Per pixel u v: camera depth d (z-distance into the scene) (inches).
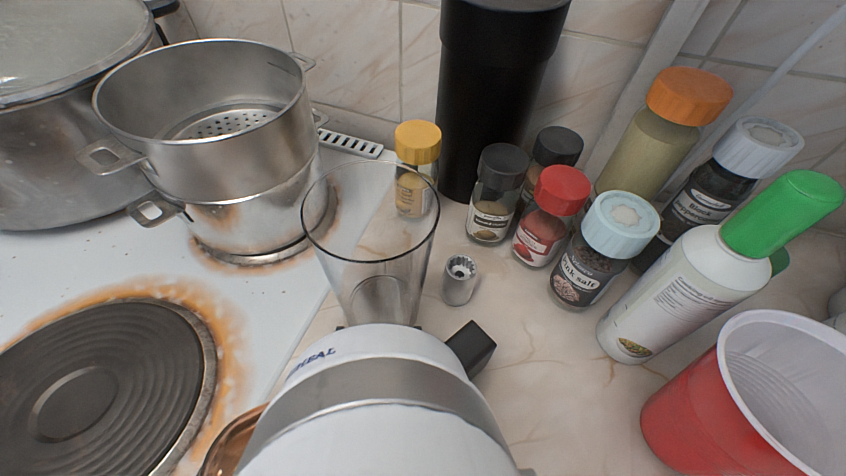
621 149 12.10
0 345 12.87
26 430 11.03
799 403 9.24
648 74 13.67
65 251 15.26
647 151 11.27
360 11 16.06
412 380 3.61
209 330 13.51
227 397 12.16
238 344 13.26
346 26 16.79
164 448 10.87
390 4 15.43
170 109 14.58
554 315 13.57
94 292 14.21
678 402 9.36
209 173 11.40
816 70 12.65
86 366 12.16
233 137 10.74
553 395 11.81
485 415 3.79
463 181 15.66
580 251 13.07
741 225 7.97
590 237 10.89
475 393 4.12
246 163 11.63
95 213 15.33
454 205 16.69
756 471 7.89
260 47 14.20
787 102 13.55
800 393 9.20
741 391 10.34
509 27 10.56
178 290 14.43
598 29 13.66
